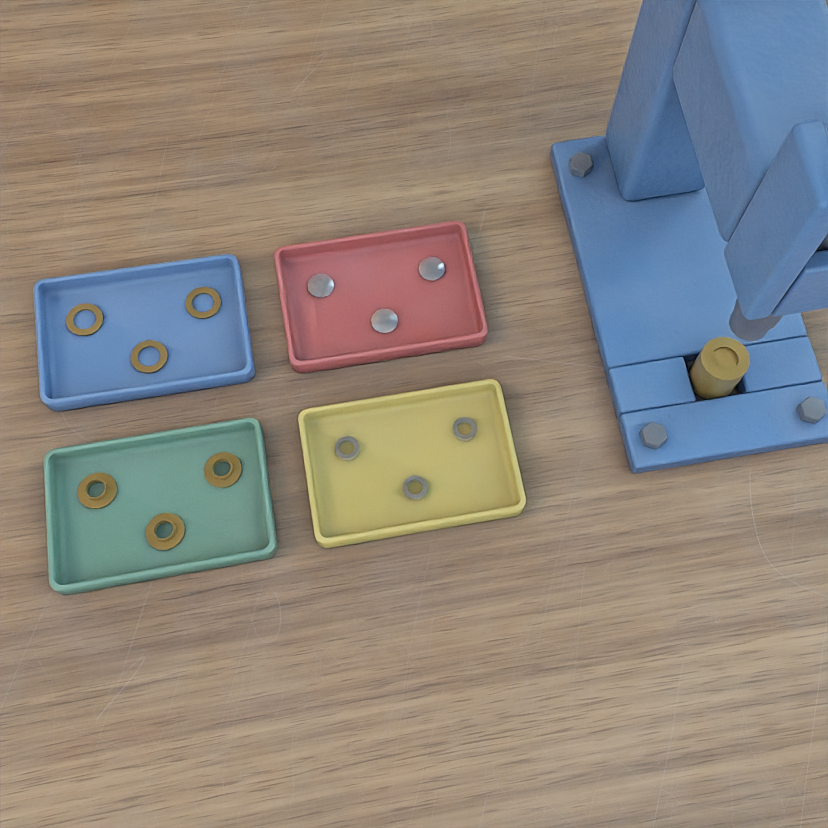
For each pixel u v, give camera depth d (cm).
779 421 55.9
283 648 52.6
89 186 62.1
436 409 56.9
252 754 50.8
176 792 50.2
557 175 61.8
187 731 51.2
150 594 53.5
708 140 46.1
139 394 56.5
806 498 55.6
